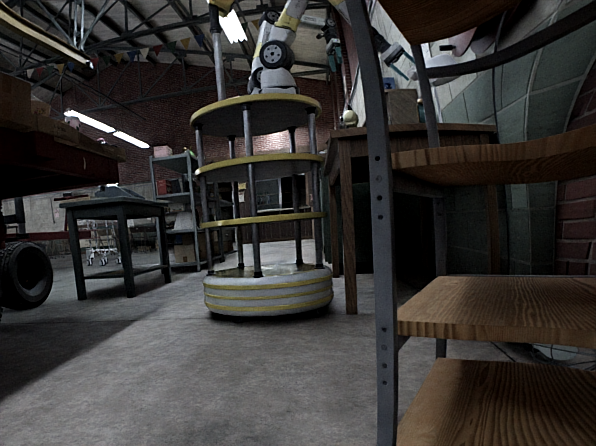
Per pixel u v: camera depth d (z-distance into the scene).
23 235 2.539
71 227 2.661
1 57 11.279
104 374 1.154
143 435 0.776
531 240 1.235
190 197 3.990
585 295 0.526
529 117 1.179
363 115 5.545
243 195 11.339
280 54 1.492
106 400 0.963
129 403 0.934
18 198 2.516
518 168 0.458
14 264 2.354
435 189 0.743
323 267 1.656
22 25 3.232
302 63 11.627
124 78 14.961
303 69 12.637
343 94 10.655
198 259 4.064
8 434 0.804
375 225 0.493
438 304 0.582
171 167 4.492
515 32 1.265
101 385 1.067
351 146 1.555
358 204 2.798
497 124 1.271
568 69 1.152
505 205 1.312
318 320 1.581
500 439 0.491
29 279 2.573
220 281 1.622
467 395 0.660
